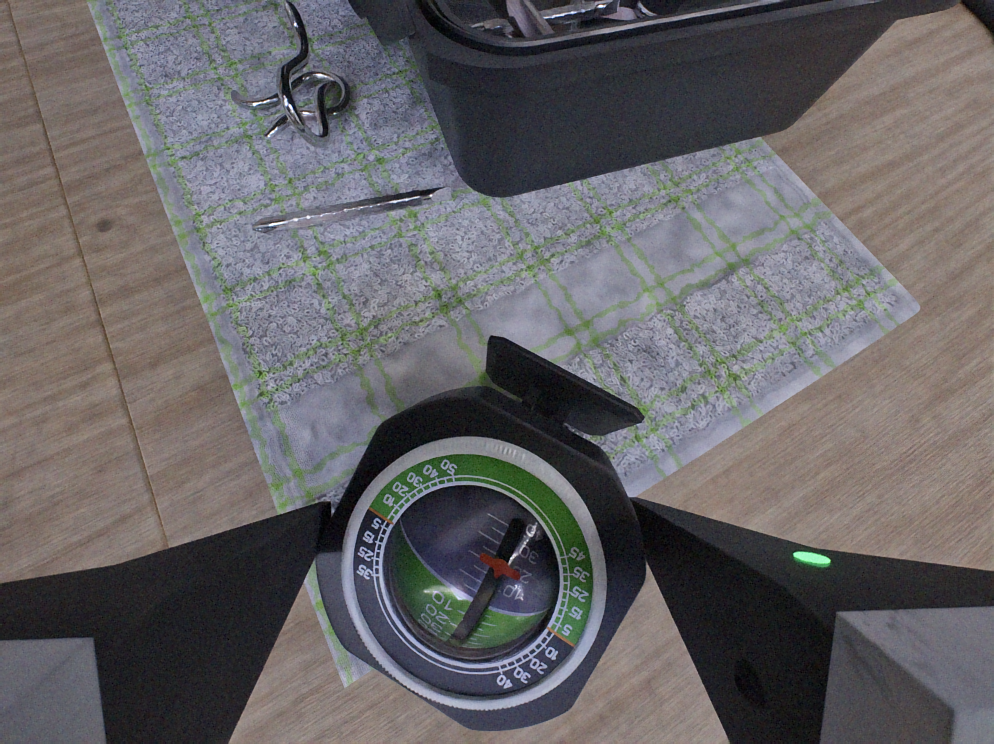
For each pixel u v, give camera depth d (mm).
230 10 195
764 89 150
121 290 150
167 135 169
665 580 83
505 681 83
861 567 57
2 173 163
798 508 140
